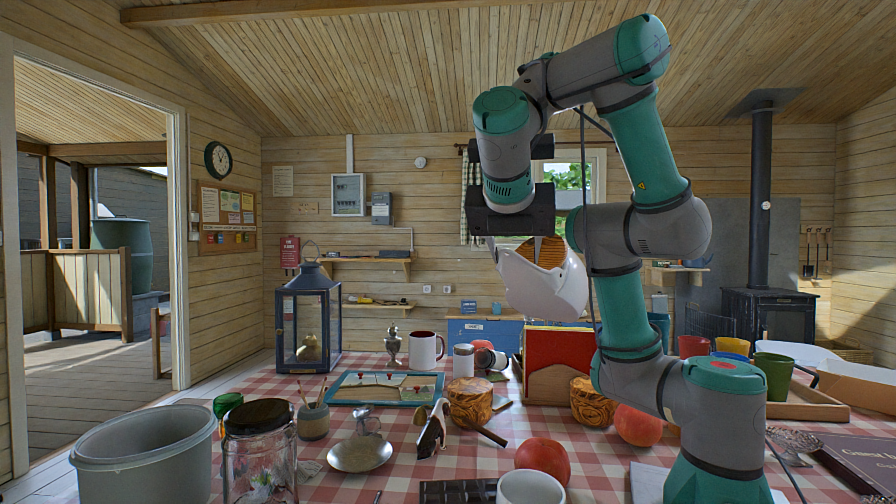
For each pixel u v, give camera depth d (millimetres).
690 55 2576
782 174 3332
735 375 468
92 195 4570
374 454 689
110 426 568
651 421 693
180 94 2790
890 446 672
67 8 2021
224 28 2465
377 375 1051
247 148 3588
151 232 7011
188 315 2860
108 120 3581
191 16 2269
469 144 577
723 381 469
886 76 2703
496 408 862
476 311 3364
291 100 3202
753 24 2312
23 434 1823
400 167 3673
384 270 3723
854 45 2440
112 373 3159
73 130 3773
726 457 468
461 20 2355
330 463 640
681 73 2749
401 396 916
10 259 1772
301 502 568
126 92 2351
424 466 657
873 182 2957
